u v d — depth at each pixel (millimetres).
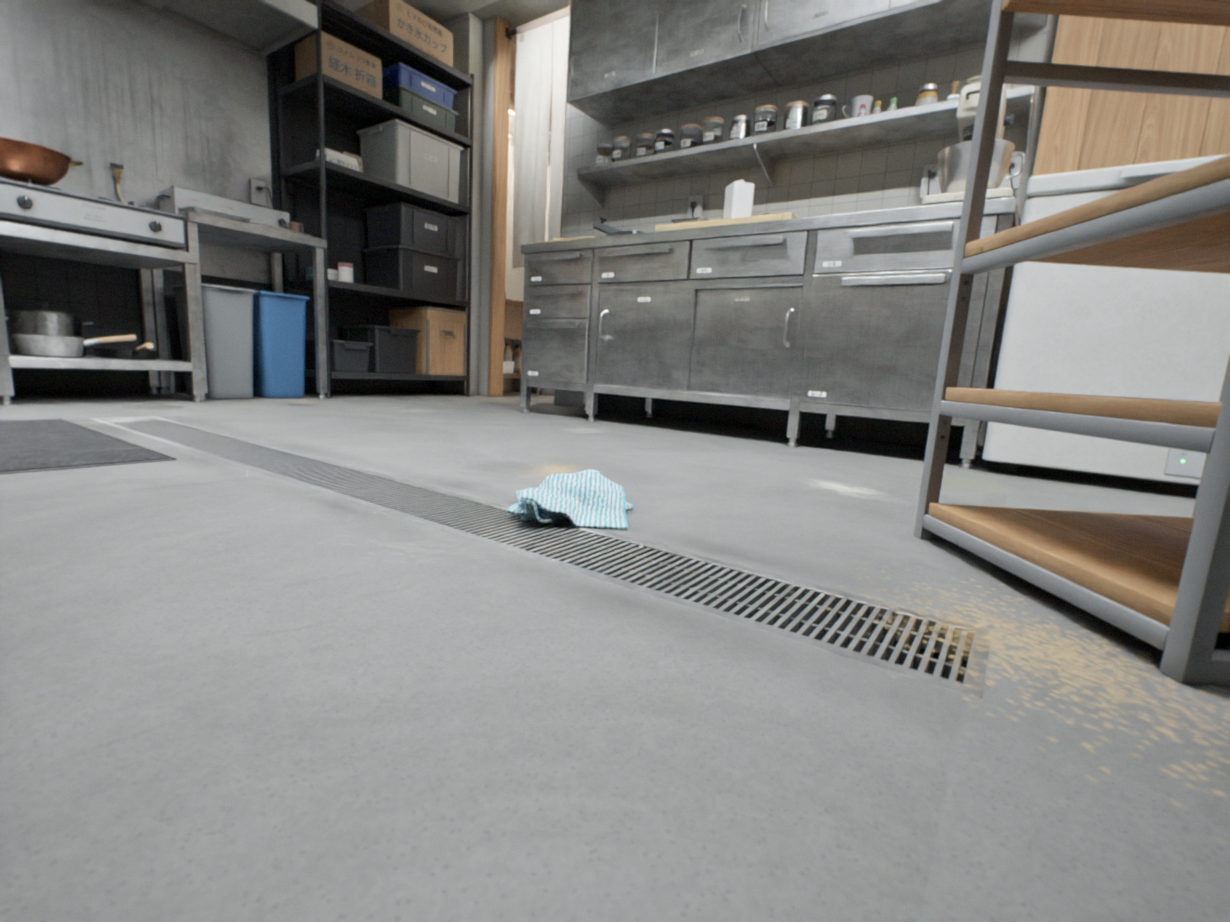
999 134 1856
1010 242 798
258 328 2861
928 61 2262
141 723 398
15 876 281
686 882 299
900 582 765
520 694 458
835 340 2000
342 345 3196
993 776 394
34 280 2477
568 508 958
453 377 3798
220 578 651
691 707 454
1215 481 515
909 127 2211
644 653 536
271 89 3098
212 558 710
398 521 912
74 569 653
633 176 2963
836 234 1962
